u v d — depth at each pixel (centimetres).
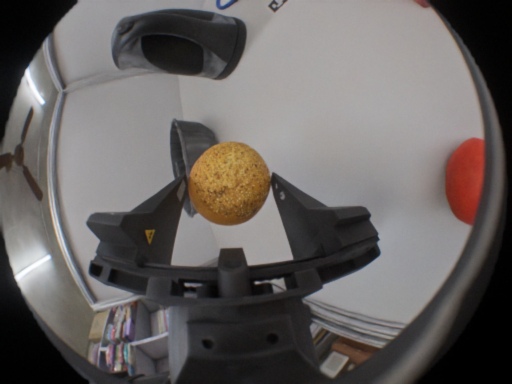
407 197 8.2
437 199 5.6
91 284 24.0
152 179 46.7
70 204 24.8
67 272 62.8
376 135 9.5
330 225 6.2
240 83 21.6
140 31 6.6
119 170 39.1
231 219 11.2
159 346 57.3
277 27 12.1
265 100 18.6
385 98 7.6
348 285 14.4
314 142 15.0
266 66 16.3
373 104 8.7
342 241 5.3
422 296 5.6
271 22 12.3
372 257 6.3
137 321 75.0
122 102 38.9
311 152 15.6
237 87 22.5
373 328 9.1
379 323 9.2
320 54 10.4
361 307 12.6
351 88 9.7
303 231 8.6
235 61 19.5
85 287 20.8
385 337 7.0
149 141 46.7
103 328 46.7
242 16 15.1
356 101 9.9
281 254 24.8
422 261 6.6
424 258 6.5
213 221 11.5
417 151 6.7
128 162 41.4
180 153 43.9
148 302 117.7
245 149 11.5
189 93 43.7
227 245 47.4
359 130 10.6
